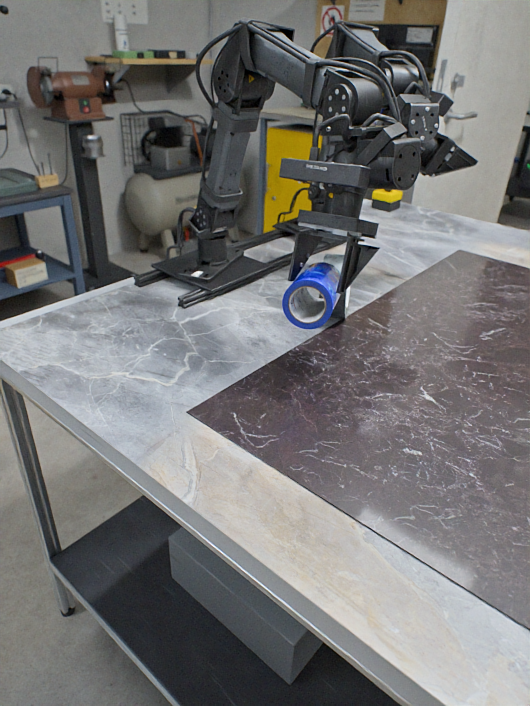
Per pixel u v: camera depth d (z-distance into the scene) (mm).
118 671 1157
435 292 1098
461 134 1975
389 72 921
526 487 617
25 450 987
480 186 2304
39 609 1274
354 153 717
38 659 1173
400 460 649
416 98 911
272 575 514
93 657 1181
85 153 2633
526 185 4339
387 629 463
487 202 2439
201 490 597
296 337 915
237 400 744
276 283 1115
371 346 892
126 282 1098
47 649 1193
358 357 859
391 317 990
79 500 1576
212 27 3300
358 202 740
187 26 3162
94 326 922
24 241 2790
